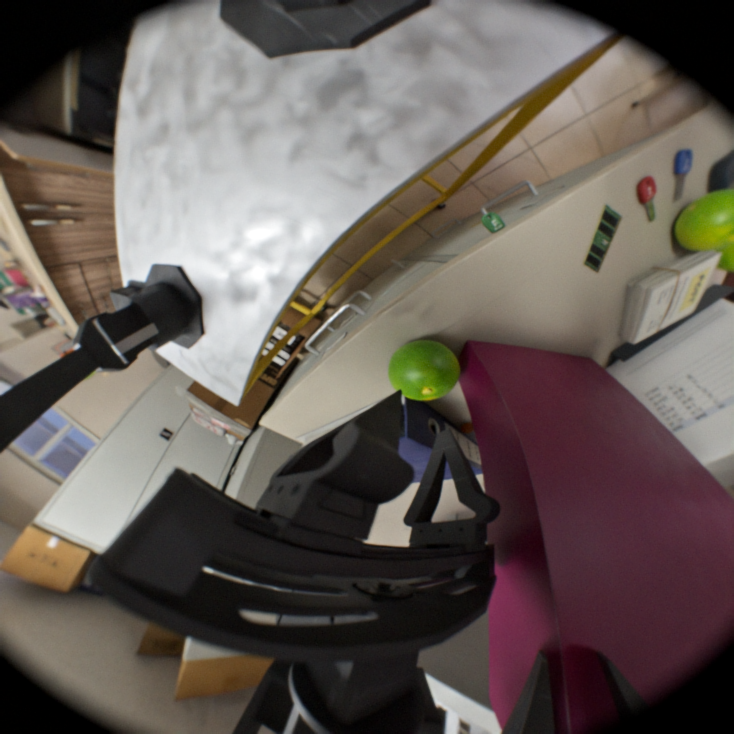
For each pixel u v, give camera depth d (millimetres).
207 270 153
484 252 89
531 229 57
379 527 444
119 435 419
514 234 67
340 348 185
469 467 85
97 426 418
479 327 144
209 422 835
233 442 967
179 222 83
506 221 105
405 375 139
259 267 161
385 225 610
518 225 60
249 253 144
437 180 339
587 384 87
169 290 151
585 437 52
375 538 410
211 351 276
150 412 660
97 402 472
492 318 134
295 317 889
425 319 149
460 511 324
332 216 113
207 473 767
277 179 70
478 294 120
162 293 140
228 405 804
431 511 81
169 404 804
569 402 77
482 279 108
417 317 149
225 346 264
